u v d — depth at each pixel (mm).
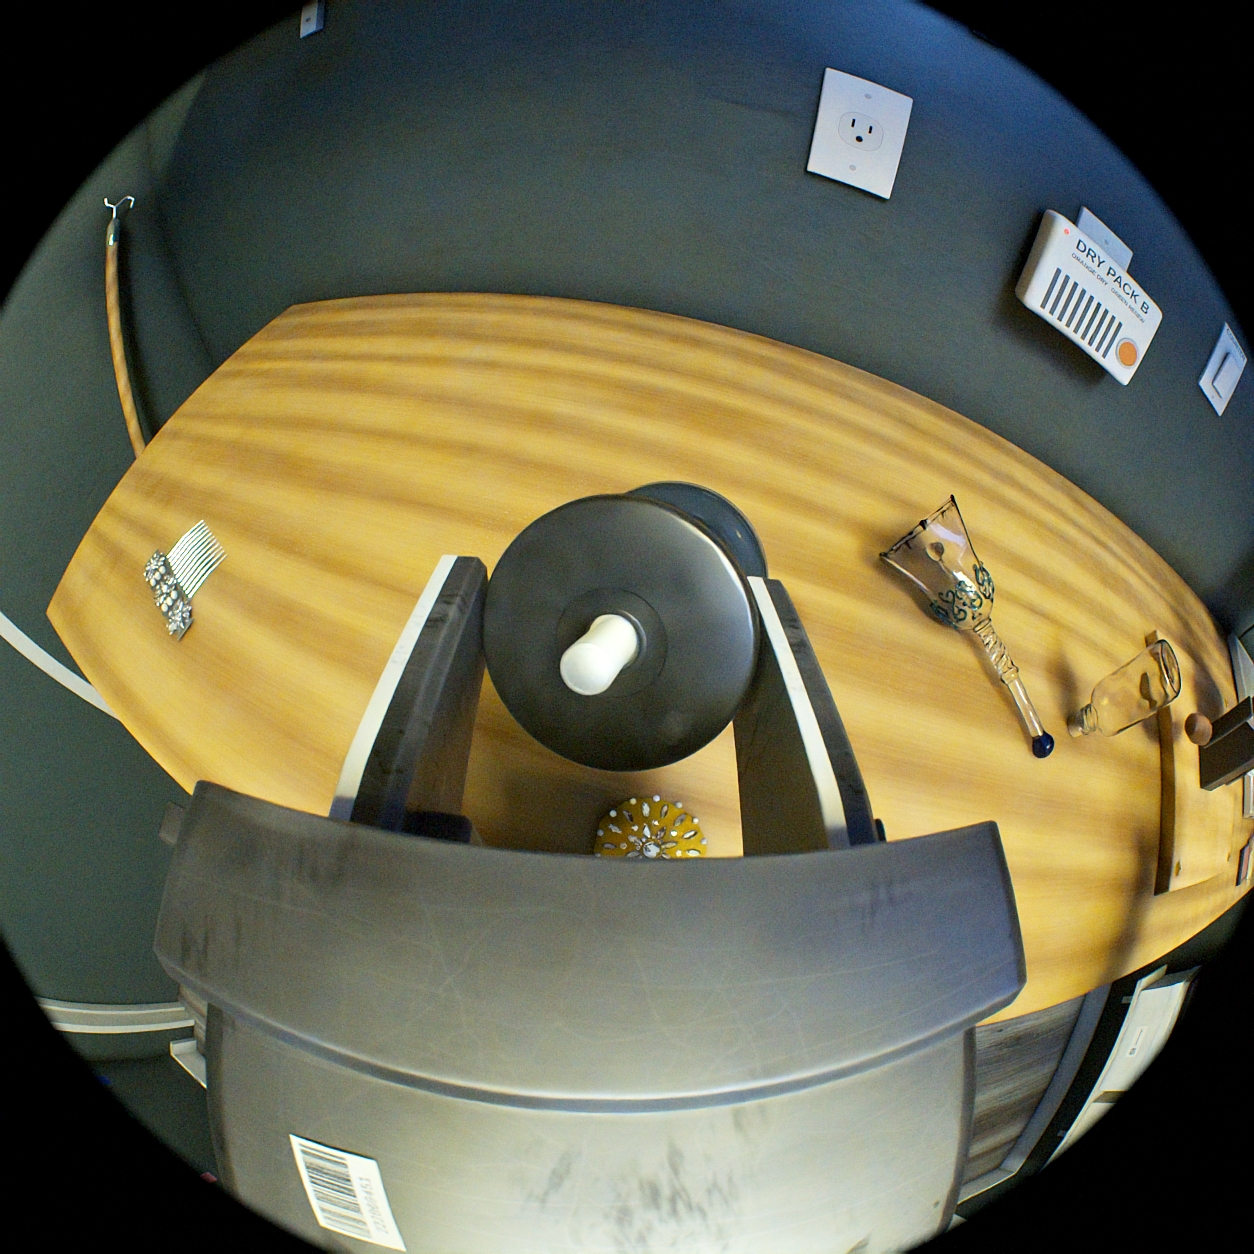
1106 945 134
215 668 216
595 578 83
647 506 79
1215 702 199
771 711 76
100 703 489
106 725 547
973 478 322
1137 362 171
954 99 100
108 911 447
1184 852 132
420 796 58
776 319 375
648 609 83
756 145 227
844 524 282
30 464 235
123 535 264
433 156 275
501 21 125
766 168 244
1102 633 257
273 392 344
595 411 319
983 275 240
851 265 297
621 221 327
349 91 177
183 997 608
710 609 80
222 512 272
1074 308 184
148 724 194
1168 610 282
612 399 327
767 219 288
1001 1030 661
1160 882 138
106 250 176
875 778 207
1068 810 191
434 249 380
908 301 302
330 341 385
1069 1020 582
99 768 517
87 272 172
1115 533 325
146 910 589
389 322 396
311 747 202
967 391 348
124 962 435
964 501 306
